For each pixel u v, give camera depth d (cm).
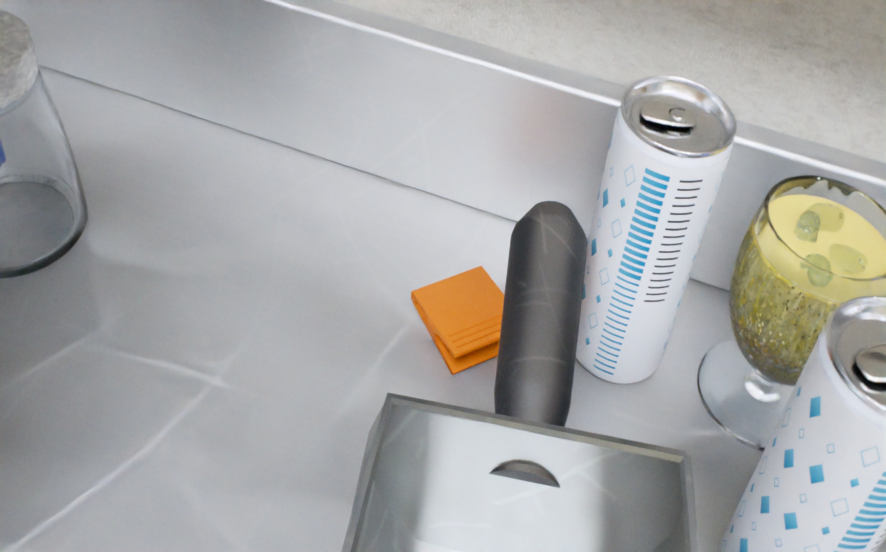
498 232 54.3
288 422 44.1
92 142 56.3
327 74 53.2
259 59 54.3
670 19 46.7
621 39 48.2
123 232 51.4
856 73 45.1
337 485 42.0
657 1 46.4
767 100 47.5
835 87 45.9
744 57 46.6
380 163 55.8
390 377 46.4
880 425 30.2
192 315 47.9
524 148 51.6
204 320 47.8
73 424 42.9
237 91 56.3
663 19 46.8
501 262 52.7
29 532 39.1
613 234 42.1
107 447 42.2
